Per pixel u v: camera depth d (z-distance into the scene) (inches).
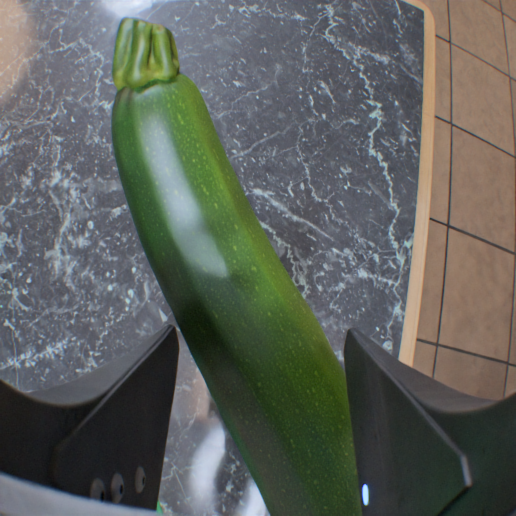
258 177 17.19
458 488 2.33
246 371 5.11
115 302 16.02
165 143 4.63
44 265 16.10
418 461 3.07
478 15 55.58
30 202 16.54
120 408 3.59
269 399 5.15
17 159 16.85
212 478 15.06
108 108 17.45
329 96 18.04
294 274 16.58
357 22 18.92
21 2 18.50
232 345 5.07
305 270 16.63
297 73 18.16
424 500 2.88
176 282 5.05
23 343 15.48
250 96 17.83
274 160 17.36
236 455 15.27
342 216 17.09
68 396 3.01
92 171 16.91
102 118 17.35
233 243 5.01
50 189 16.68
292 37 18.51
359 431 5.00
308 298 16.44
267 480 5.53
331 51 18.49
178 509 14.76
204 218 4.85
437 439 2.74
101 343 15.71
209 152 4.90
